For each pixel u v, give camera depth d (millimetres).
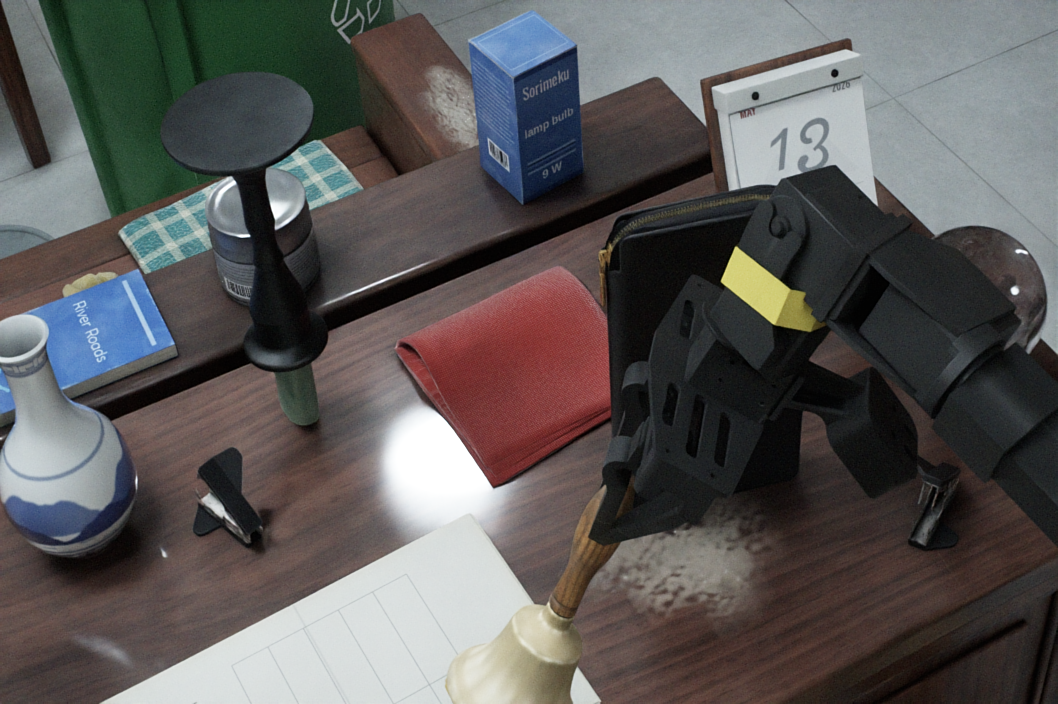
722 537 1101
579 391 1192
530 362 1212
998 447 706
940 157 2635
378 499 1140
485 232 1357
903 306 737
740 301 778
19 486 1059
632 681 1028
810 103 1191
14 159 2760
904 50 2836
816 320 771
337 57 2343
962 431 721
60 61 2340
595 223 1326
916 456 836
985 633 1165
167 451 1182
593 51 2883
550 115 1342
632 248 963
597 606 1068
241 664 1050
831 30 2887
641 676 1030
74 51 2317
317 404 1180
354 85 2400
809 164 1203
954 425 724
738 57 2848
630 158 1413
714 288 893
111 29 2231
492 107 1346
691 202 974
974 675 1183
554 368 1207
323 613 1074
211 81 1046
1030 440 713
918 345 736
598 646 1047
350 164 2066
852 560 1082
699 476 778
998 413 714
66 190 2697
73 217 2648
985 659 1177
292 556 1110
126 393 1257
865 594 1063
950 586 1064
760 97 1177
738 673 1027
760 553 1090
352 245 1355
